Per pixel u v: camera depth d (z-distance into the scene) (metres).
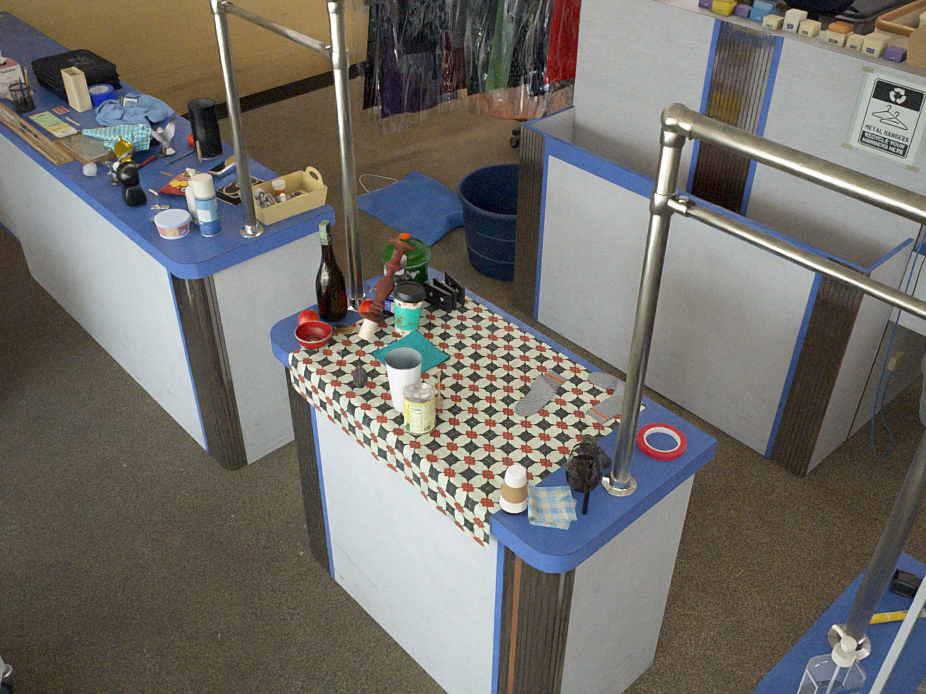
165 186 3.169
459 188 4.356
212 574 3.014
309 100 6.228
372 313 2.481
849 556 3.091
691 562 3.066
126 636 2.822
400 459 2.210
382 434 2.224
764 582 3.002
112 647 2.791
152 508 3.246
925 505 3.279
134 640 2.811
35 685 2.686
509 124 5.929
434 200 4.976
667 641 2.820
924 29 2.762
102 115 3.608
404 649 2.791
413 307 2.461
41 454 3.461
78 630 2.839
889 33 5.268
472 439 2.195
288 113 6.049
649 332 1.803
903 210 1.303
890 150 2.946
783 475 3.396
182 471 3.393
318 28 6.171
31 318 4.168
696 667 2.748
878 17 5.316
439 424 2.237
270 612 2.896
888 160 2.965
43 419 3.619
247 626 2.854
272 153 5.563
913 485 1.477
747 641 2.821
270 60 6.029
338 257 4.606
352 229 2.481
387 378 2.378
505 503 1.989
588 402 2.307
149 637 2.820
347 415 2.323
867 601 1.649
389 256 2.599
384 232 4.809
